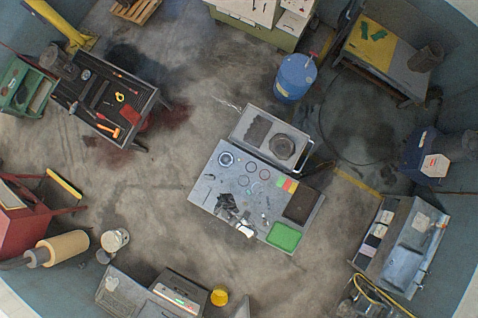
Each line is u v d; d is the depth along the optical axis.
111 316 2.262
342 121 3.486
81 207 3.185
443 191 2.690
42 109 3.414
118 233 3.009
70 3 3.285
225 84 3.561
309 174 3.141
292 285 3.194
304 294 3.174
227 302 3.167
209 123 3.490
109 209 3.340
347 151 3.430
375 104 3.519
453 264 1.968
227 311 3.149
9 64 2.749
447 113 3.275
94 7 3.789
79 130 3.492
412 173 3.005
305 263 3.235
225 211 1.892
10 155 3.448
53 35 3.336
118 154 3.440
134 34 3.691
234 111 3.509
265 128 2.585
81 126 3.500
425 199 2.983
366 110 3.507
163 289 2.524
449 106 3.282
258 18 2.812
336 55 3.620
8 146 3.469
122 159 3.430
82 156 3.440
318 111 3.505
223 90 3.550
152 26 3.705
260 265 3.238
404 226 2.415
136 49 3.653
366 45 2.964
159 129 3.482
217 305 2.939
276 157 2.594
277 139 2.446
